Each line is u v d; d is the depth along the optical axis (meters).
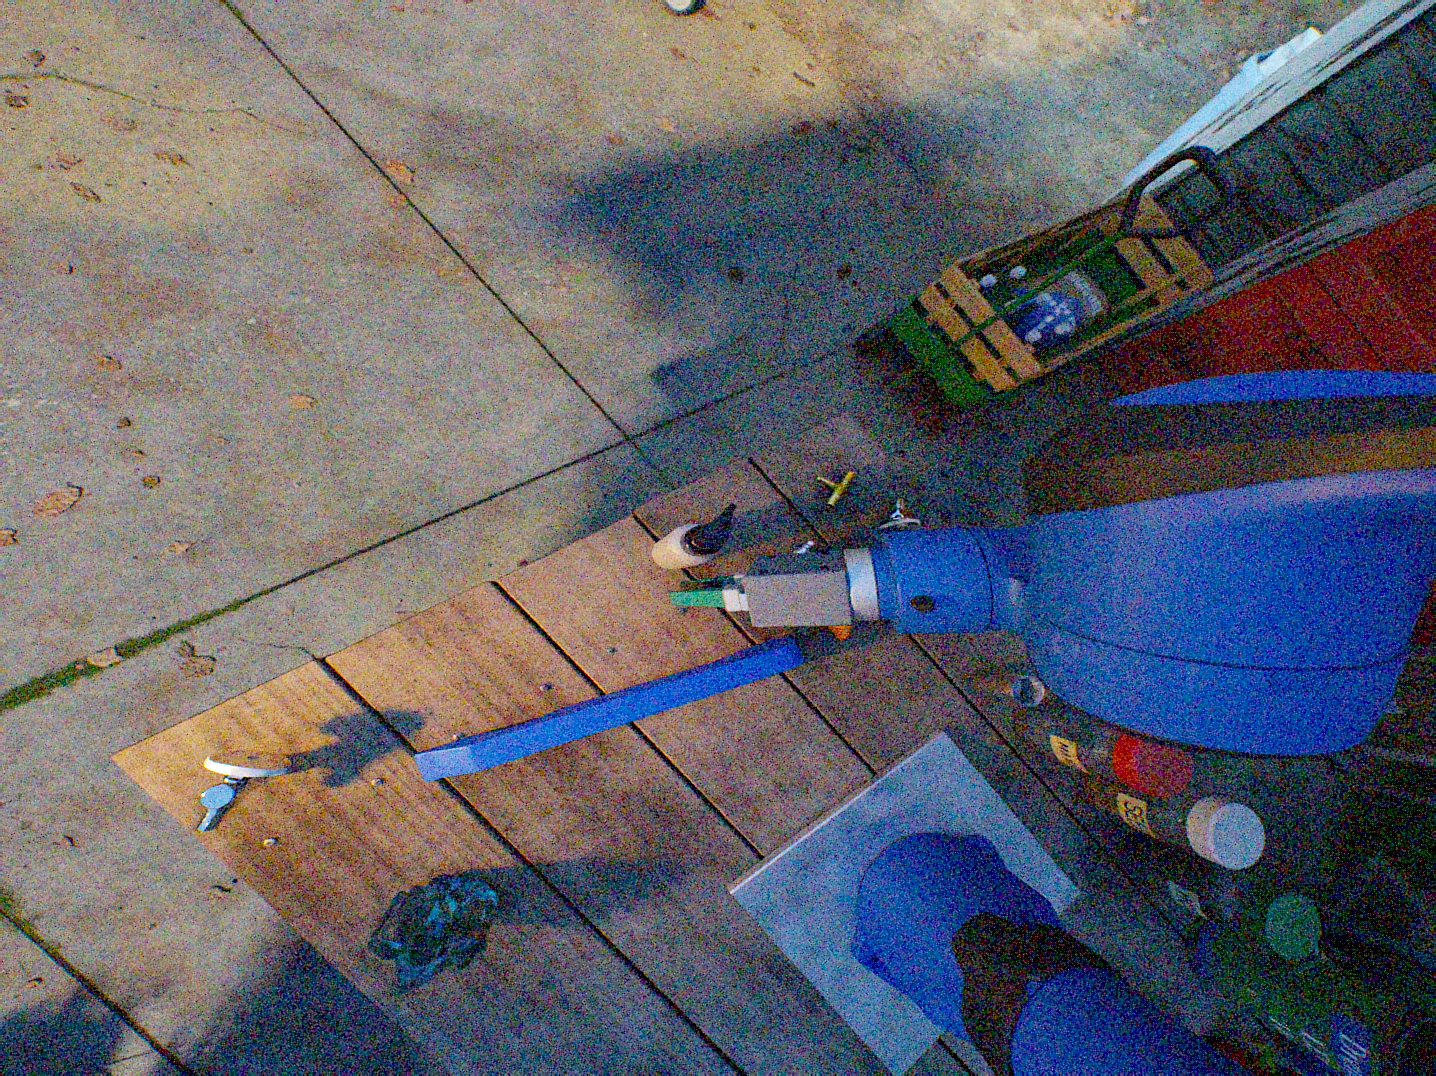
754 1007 0.380
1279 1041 0.510
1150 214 1.239
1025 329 1.197
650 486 1.248
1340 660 0.125
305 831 0.325
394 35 1.262
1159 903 0.496
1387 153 0.982
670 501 0.428
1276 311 1.331
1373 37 0.899
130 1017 0.848
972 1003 0.296
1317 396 0.110
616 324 1.295
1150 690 0.151
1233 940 0.475
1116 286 1.412
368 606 1.042
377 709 0.347
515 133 1.307
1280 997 0.429
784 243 1.482
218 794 0.281
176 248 1.055
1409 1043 0.413
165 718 0.925
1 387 0.939
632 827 0.378
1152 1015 0.259
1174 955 0.490
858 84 1.669
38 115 1.027
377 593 1.050
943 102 1.768
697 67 1.502
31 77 1.035
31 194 1.002
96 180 1.036
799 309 1.457
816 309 1.474
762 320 1.417
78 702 0.896
